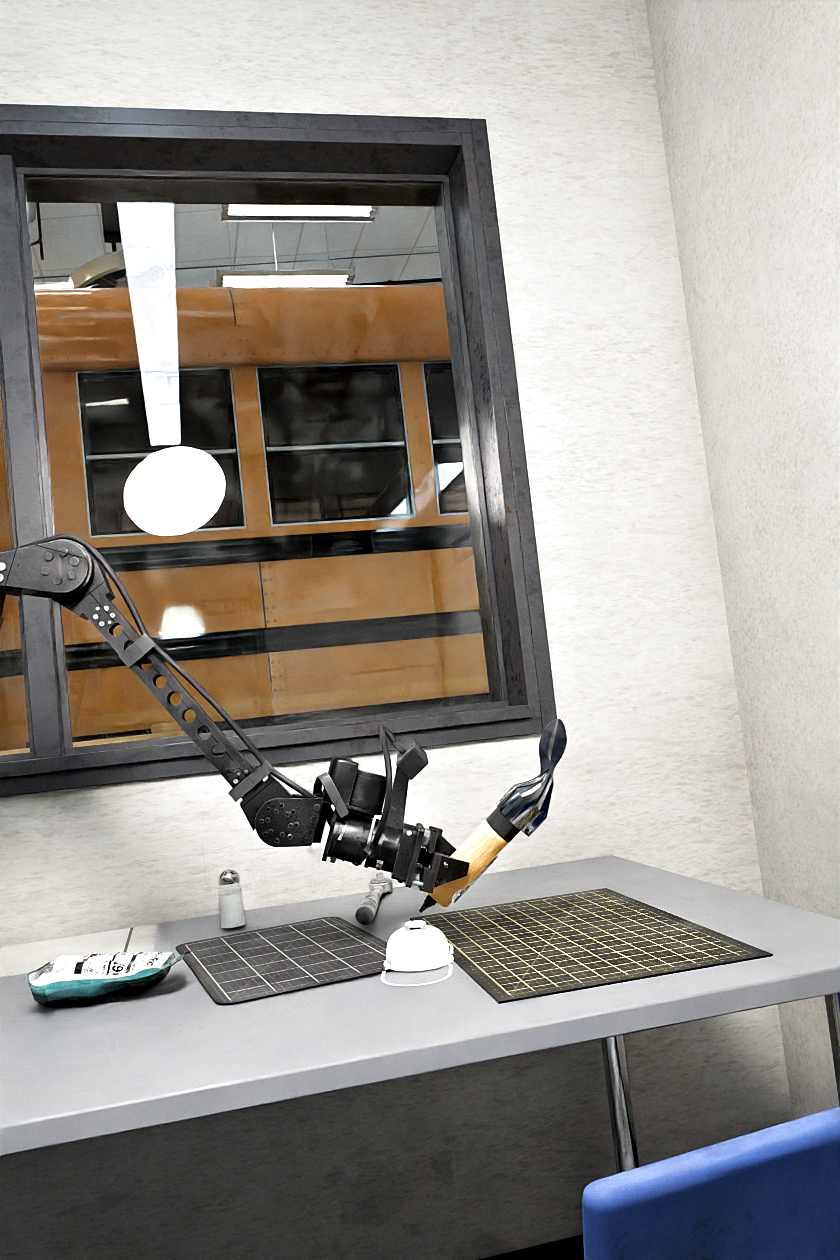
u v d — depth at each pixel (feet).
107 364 12.719
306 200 6.526
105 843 5.283
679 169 6.280
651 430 6.222
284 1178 5.323
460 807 5.726
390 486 14.720
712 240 5.989
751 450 5.790
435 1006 3.245
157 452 12.855
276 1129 5.338
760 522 5.767
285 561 13.051
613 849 5.907
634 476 6.167
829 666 5.271
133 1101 2.697
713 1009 3.087
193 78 5.784
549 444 6.061
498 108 6.198
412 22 6.125
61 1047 3.243
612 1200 1.447
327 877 5.523
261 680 12.837
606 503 6.108
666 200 6.400
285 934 4.556
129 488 20.391
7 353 5.568
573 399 6.125
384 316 13.716
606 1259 1.446
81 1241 5.077
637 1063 5.815
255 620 12.898
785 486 5.503
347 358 13.430
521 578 5.898
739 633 6.088
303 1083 2.796
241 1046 3.052
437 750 5.728
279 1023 3.245
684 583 6.173
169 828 5.362
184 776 5.405
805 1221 1.570
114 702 12.418
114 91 5.675
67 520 12.487
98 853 5.271
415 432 13.606
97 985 3.667
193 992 3.752
